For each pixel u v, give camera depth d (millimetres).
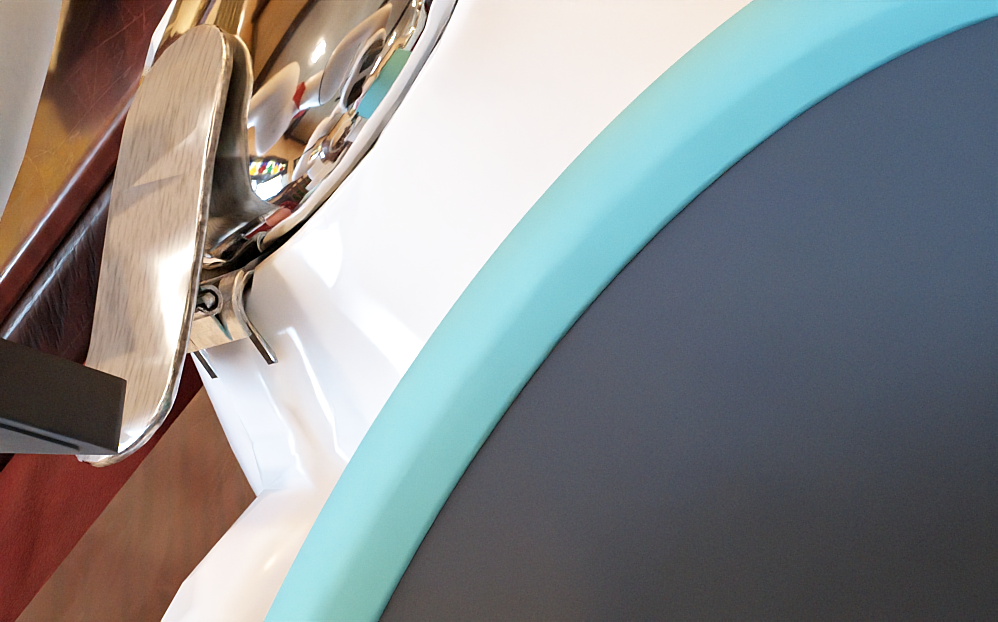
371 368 244
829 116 120
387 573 131
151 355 244
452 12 243
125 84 598
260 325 250
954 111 119
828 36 115
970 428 135
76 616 487
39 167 622
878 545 139
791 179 124
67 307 619
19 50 124
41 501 1179
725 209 125
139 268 251
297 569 132
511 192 235
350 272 242
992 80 116
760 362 132
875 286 129
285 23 244
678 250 127
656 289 128
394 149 237
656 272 128
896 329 131
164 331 243
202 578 250
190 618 247
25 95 126
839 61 117
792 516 137
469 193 236
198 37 253
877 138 121
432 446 130
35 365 148
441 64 235
